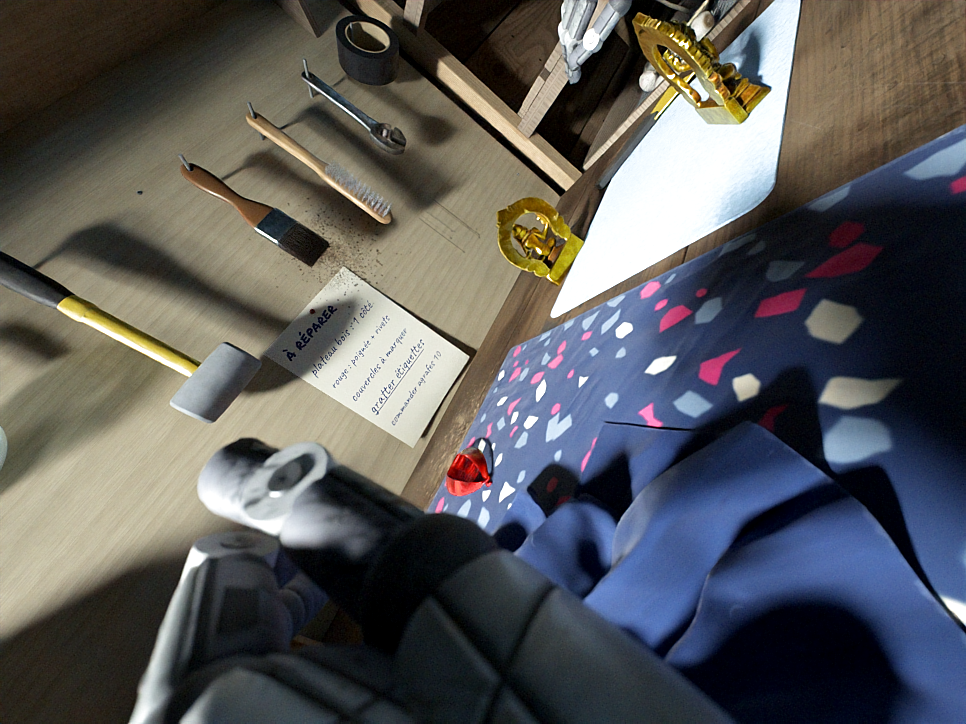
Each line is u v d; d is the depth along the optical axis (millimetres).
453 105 798
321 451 69
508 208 467
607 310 328
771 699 90
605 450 222
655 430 197
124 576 431
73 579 413
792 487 125
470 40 906
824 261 169
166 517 458
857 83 221
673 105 509
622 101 1069
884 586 96
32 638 391
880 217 158
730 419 164
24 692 382
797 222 198
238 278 548
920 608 91
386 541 52
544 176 916
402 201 694
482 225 763
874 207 163
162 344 453
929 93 175
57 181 481
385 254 657
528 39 1003
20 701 379
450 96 841
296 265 587
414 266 677
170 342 496
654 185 399
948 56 177
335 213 633
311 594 107
